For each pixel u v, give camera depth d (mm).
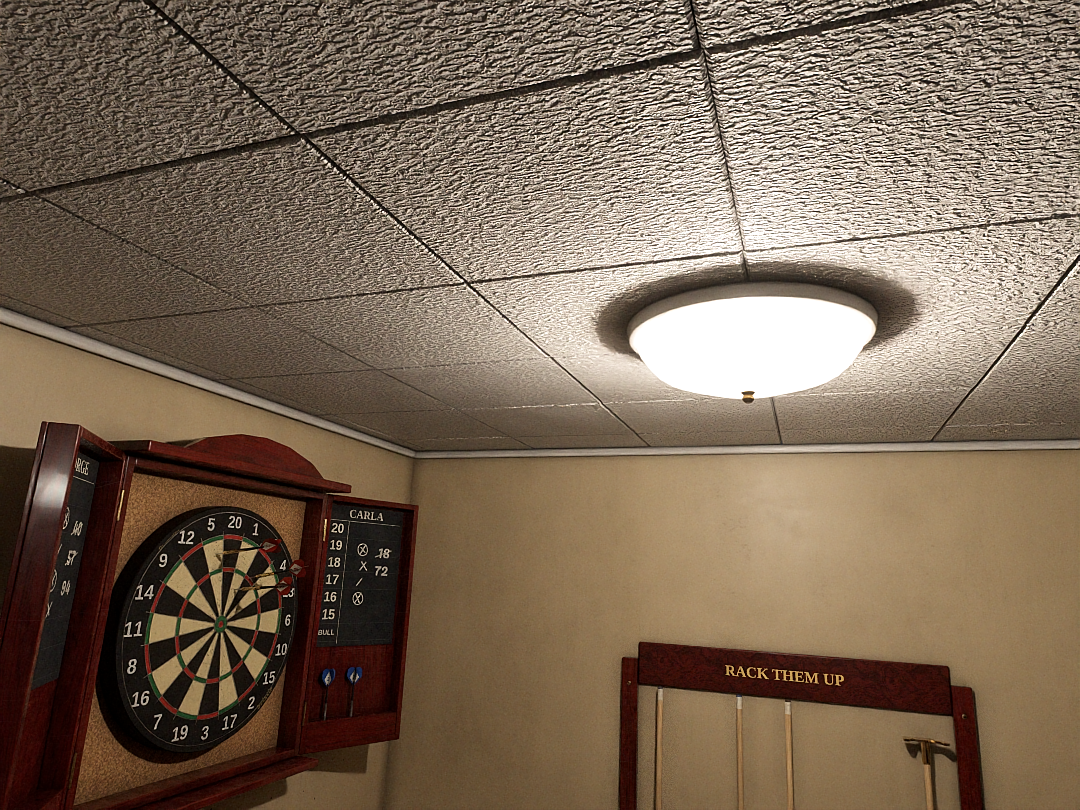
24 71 536
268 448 1443
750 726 1683
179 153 636
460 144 601
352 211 723
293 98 552
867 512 1702
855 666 1625
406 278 883
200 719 1321
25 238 824
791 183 635
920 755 1553
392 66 512
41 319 1107
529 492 2019
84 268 902
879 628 1637
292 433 1667
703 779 1692
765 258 785
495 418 1654
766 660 1693
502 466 2067
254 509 1527
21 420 1092
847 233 719
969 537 1616
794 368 905
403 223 743
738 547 1786
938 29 454
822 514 1736
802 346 867
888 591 1648
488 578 2002
